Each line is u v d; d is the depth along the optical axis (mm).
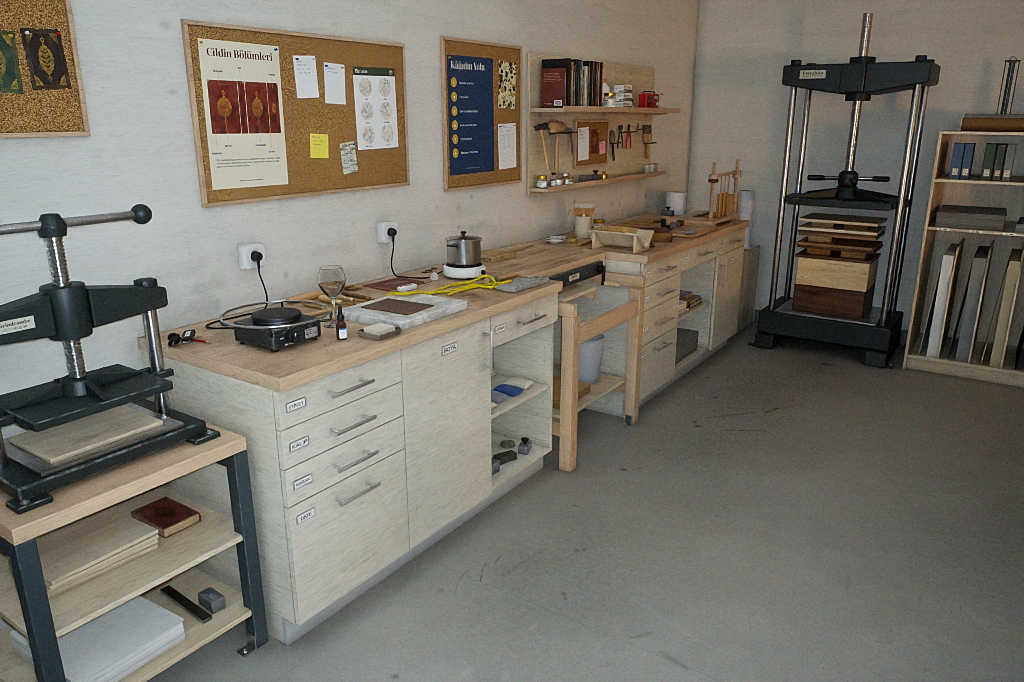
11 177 2023
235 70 2518
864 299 5000
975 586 2610
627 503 3180
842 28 5161
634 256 3821
